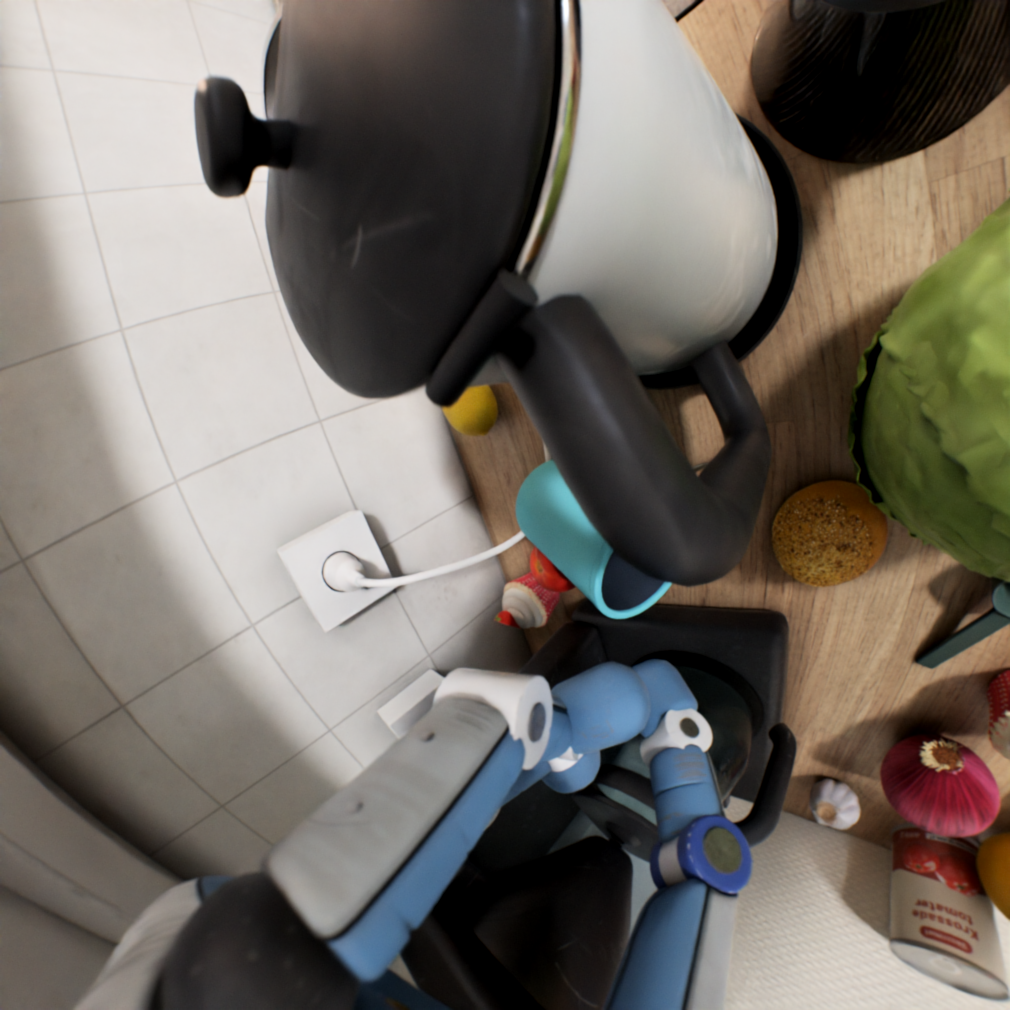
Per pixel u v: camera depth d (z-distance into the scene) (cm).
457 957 9.2
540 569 33.4
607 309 6.5
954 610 11.2
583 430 5.6
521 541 41.6
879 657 15.7
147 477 21.4
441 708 5.2
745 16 6.6
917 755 12.1
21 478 14.5
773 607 21.6
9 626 13.7
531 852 23.4
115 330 18.2
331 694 32.4
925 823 10.1
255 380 27.0
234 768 25.1
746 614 21.9
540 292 5.2
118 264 17.2
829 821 18.1
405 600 38.4
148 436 21.2
